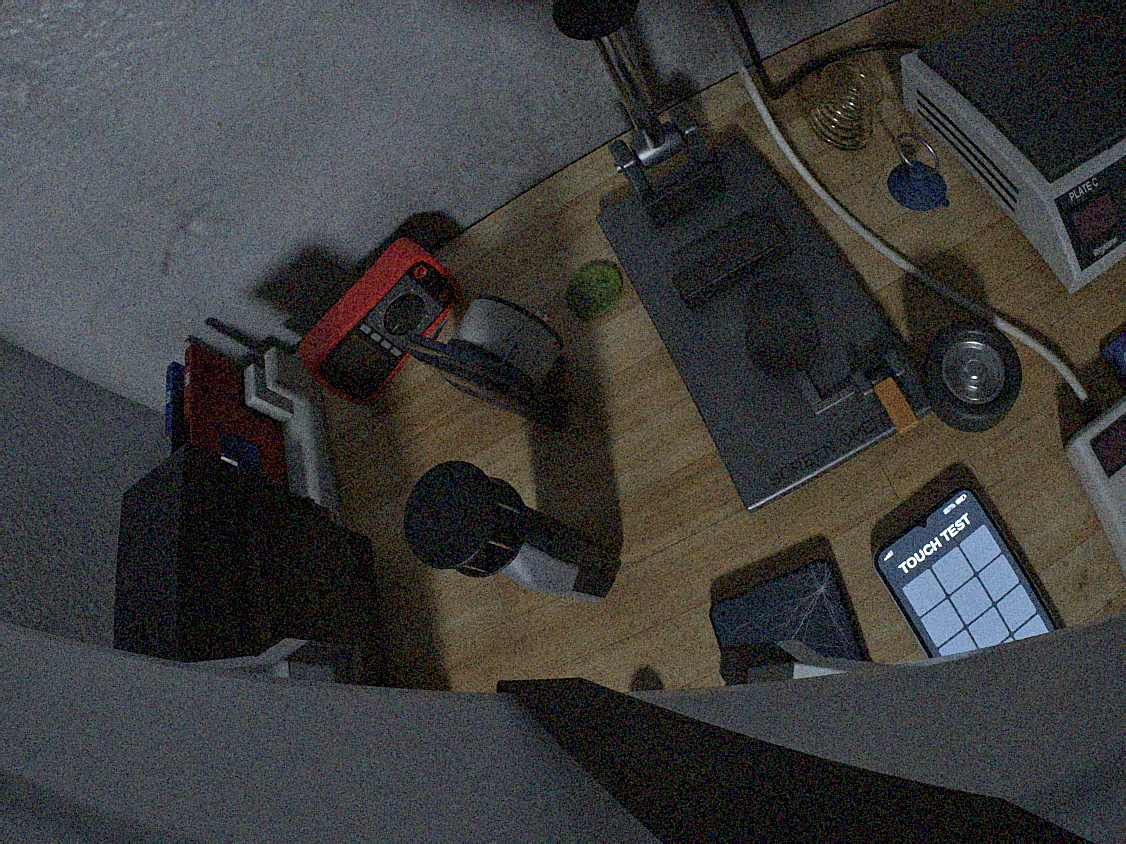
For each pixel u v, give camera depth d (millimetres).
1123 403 255
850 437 338
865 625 317
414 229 541
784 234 380
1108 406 278
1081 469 269
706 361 394
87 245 413
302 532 378
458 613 435
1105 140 256
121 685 53
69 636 393
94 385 536
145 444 574
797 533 353
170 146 381
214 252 479
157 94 342
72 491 462
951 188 367
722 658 113
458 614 434
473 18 387
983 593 282
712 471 389
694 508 386
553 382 461
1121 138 255
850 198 401
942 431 330
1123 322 283
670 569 381
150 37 304
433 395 507
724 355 390
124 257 440
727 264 388
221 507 324
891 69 415
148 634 271
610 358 447
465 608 433
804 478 344
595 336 458
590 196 504
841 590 324
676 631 366
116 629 289
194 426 461
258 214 466
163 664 62
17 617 354
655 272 431
